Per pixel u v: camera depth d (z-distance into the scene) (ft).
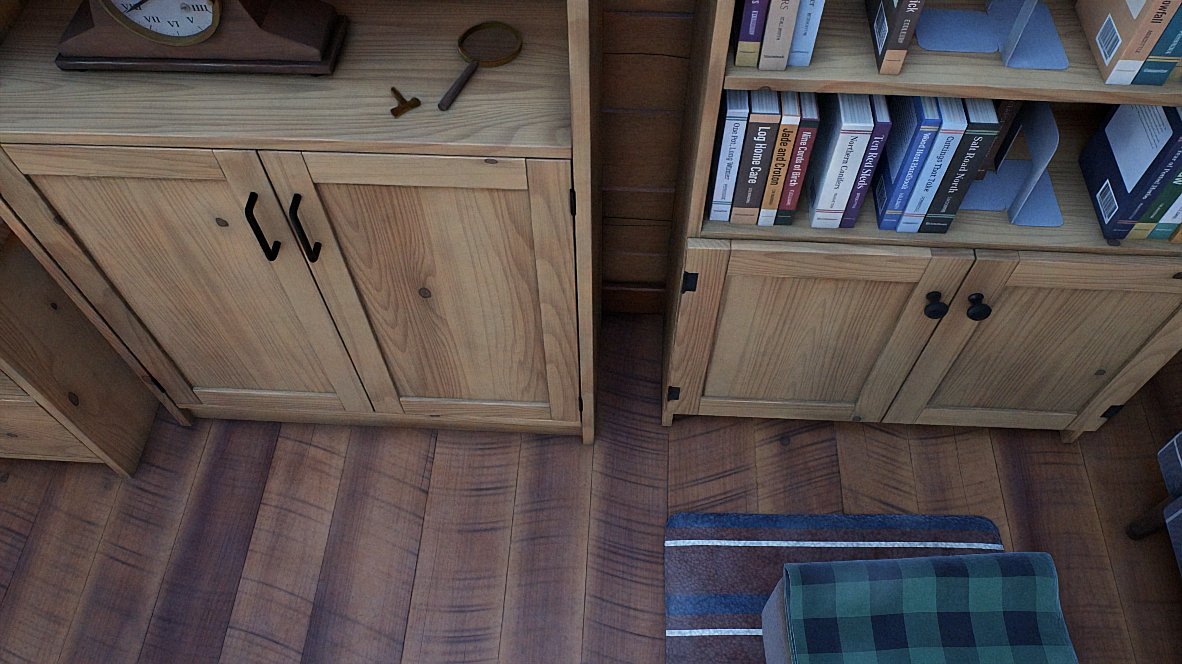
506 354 4.779
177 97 3.580
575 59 3.027
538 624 4.990
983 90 3.246
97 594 5.093
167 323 4.698
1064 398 5.022
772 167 3.709
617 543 5.246
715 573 5.121
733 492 5.416
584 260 3.980
